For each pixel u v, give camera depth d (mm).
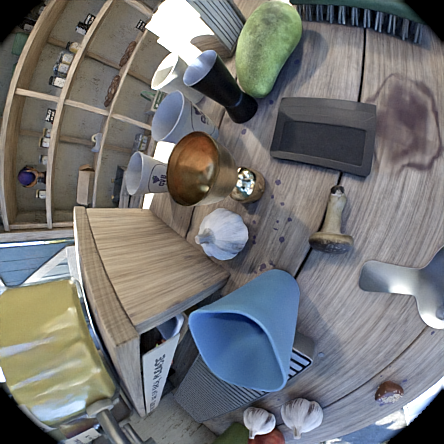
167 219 268
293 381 131
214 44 157
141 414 179
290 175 145
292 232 145
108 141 1153
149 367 101
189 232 233
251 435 104
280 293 97
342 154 109
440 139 51
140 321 89
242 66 126
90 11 397
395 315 78
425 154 64
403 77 61
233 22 139
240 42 114
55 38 363
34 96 398
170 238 224
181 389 248
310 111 122
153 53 1006
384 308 86
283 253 151
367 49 74
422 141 64
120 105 1078
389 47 58
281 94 142
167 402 310
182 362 275
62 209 1019
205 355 87
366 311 97
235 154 182
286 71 135
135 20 686
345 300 111
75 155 965
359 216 107
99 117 989
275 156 146
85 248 129
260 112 160
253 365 82
